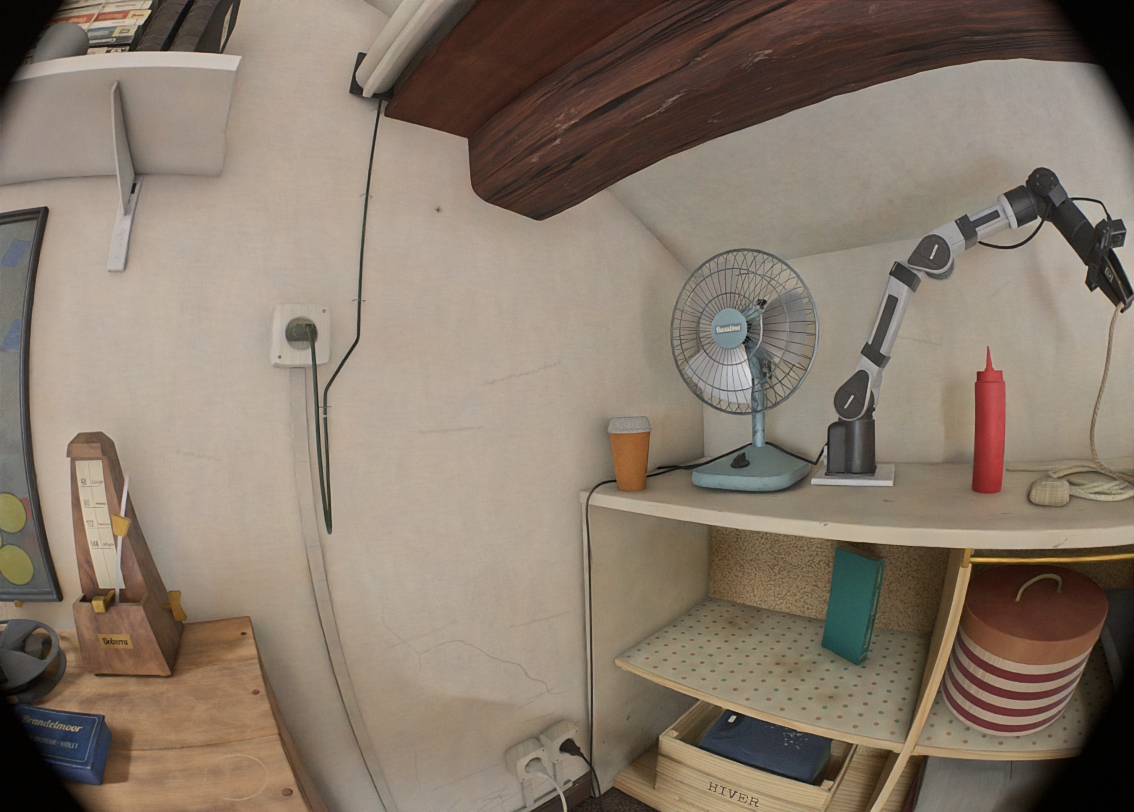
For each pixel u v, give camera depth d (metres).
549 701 0.722
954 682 0.400
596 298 0.838
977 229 0.434
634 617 0.846
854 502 0.515
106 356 0.313
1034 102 0.266
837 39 0.261
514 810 0.641
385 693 0.519
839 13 0.238
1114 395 0.334
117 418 0.323
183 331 0.384
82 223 0.272
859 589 0.638
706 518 0.587
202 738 0.181
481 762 0.609
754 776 0.571
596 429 0.825
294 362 0.448
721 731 0.738
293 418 0.469
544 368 0.747
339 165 0.511
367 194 0.537
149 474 0.348
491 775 0.619
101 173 0.270
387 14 0.530
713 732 0.741
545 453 0.742
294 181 0.470
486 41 0.421
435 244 0.616
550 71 0.493
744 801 0.574
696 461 1.007
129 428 0.334
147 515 0.341
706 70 0.353
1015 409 0.527
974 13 0.148
